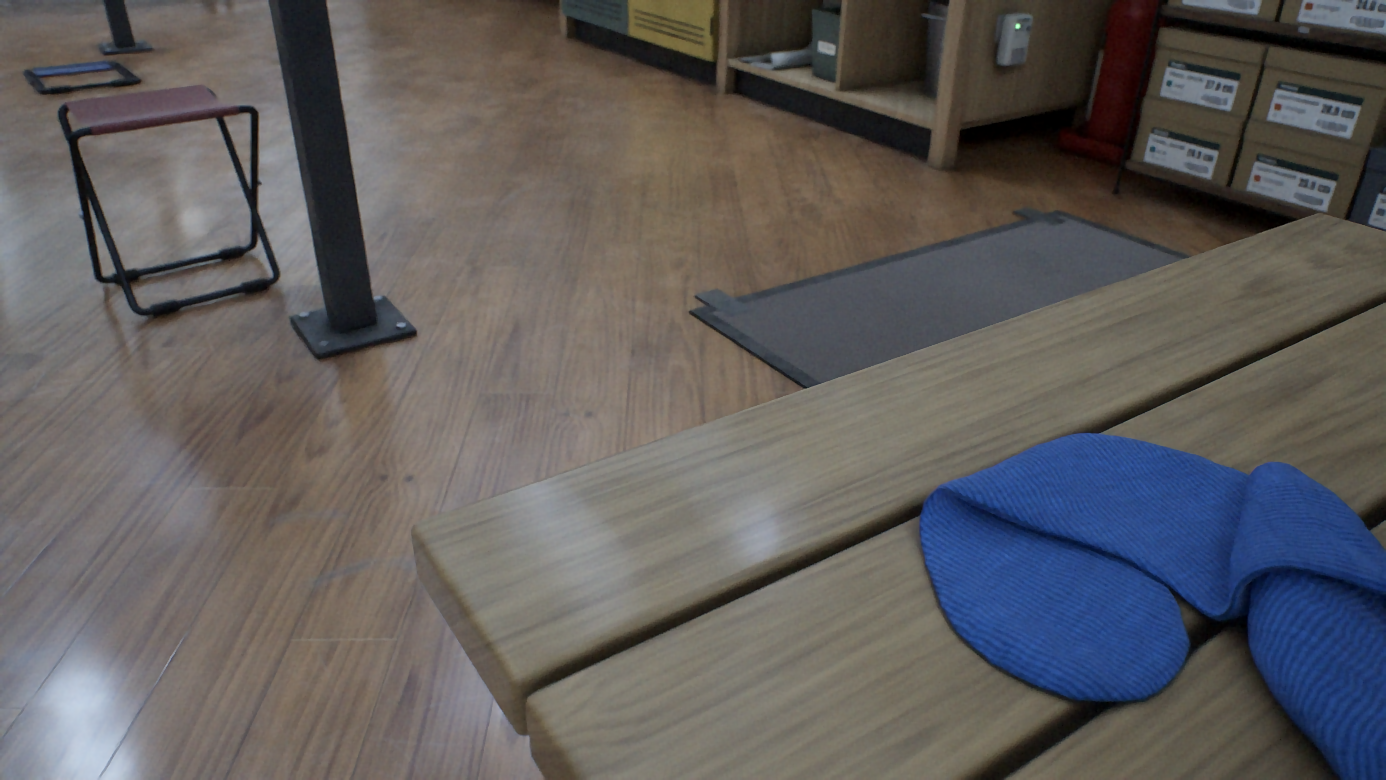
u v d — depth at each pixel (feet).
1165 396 1.513
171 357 4.643
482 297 5.283
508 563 1.129
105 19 12.461
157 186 6.808
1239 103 6.135
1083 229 6.286
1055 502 1.189
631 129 8.269
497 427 4.144
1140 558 1.118
